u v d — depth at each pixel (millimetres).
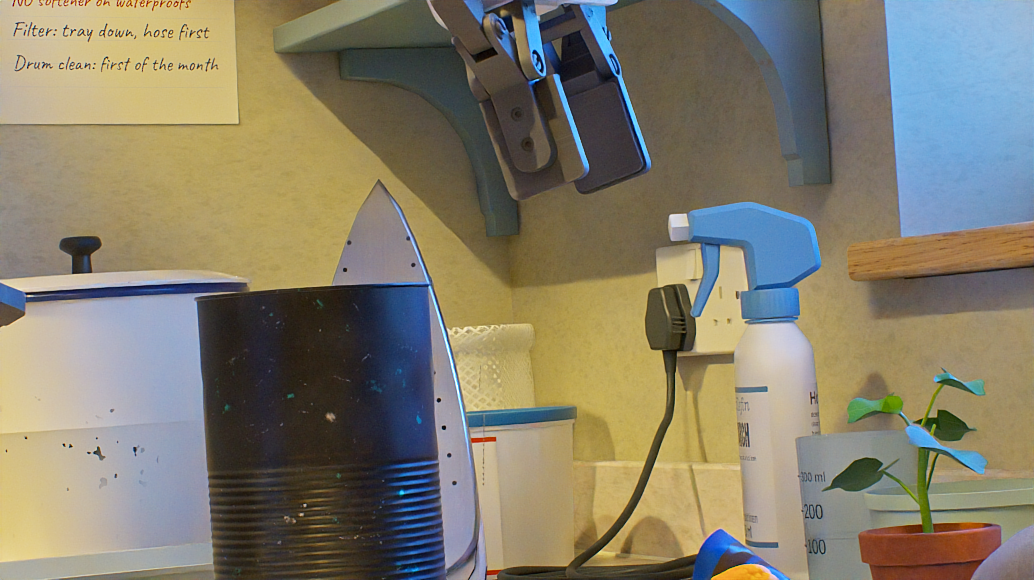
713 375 2111
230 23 2365
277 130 2379
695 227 1762
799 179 1927
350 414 1139
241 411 1146
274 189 2375
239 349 1147
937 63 1872
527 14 1041
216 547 1165
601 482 2248
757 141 2029
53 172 2299
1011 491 1517
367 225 1709
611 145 1104
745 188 2050
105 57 2320
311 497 1136
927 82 1868
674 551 2133
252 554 1144
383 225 1706
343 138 2402
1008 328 1742
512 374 2289
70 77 2307
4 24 2287
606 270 2275
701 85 2106
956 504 1519
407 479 1153
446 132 2441
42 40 2299
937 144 1868
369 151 2411
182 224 2340
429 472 1166
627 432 2254
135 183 2326
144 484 2042
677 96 2143
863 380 1907
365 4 2166
